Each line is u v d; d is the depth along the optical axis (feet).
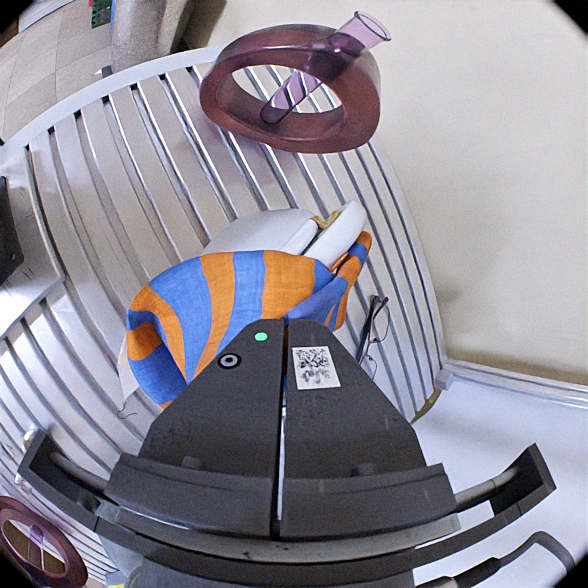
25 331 0.429
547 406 0.809
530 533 0.293
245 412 0.209
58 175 0.464
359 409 0.214
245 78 0.694
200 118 0.644
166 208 0.633
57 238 0.474
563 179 0.603
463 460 0.912
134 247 0.598
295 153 0.838
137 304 0.509
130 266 0.598
